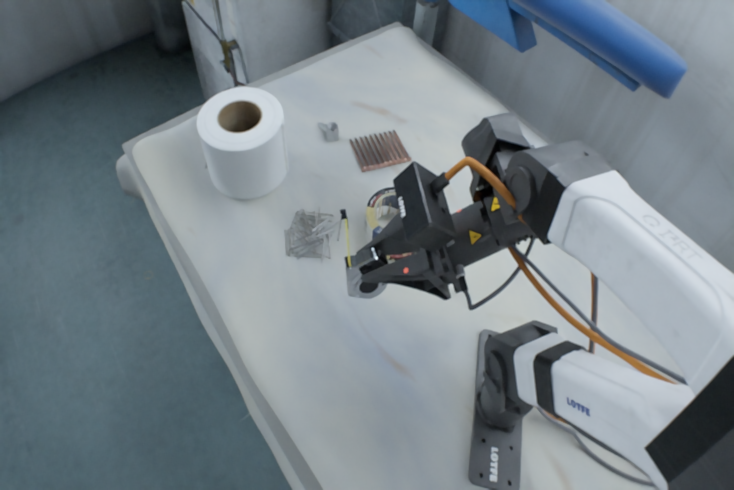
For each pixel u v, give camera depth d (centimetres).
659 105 92.7
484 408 53.7
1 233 162.4
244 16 130.0
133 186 82.4
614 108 102.6
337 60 97.5
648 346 63.4
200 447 126.8
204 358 142.9
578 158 34.0
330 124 82.5
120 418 128.6
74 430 124.4
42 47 212.2
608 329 64.6
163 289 156.0
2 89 207.2
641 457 29.1
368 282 46.8
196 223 68.0
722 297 22.4
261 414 56.2
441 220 37.6
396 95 93.4
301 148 81.3
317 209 73.2
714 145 85.5
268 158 69.0
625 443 30.9
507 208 37.9
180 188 72.1
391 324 62.1
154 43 247.8
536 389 41.6
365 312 62.8
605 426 33.0
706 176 89.8
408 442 53.1
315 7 147.0
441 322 63.0
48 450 119.7
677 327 24.7
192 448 126.4
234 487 121.6
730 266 92.6
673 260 25.2
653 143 97.8
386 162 79.7
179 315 150.9
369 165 80.3
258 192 72.5
